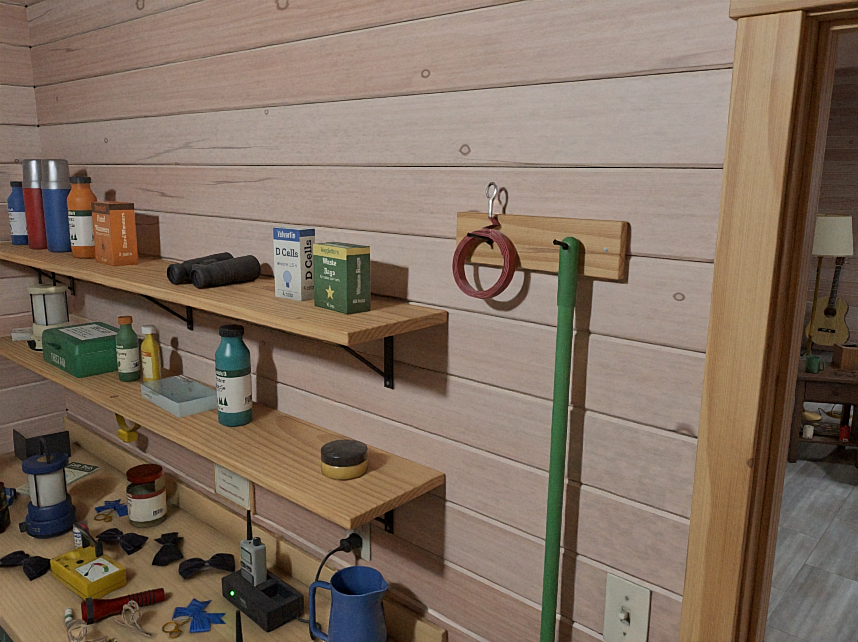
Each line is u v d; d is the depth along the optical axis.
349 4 1.256
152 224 1.848
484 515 1.232
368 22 1.232
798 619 2.891
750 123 0.830
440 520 1.296
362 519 1.118
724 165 0.857
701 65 0.873
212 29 1.543
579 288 1.032
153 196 1.823
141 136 1.818
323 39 1.314
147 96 1.768
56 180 1.916
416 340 1.269
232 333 1.444
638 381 0.991
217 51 1.543
